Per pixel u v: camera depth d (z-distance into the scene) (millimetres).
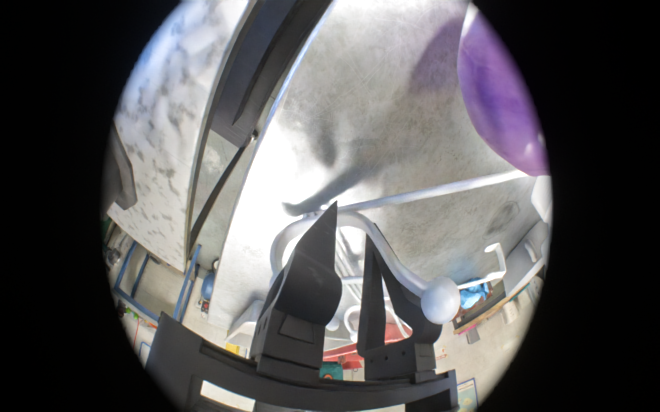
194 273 1610
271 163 116
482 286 266
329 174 124
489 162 116
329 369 1655
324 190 132
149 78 110
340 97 92
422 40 69
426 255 199
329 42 73
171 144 169
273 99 850
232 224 152
